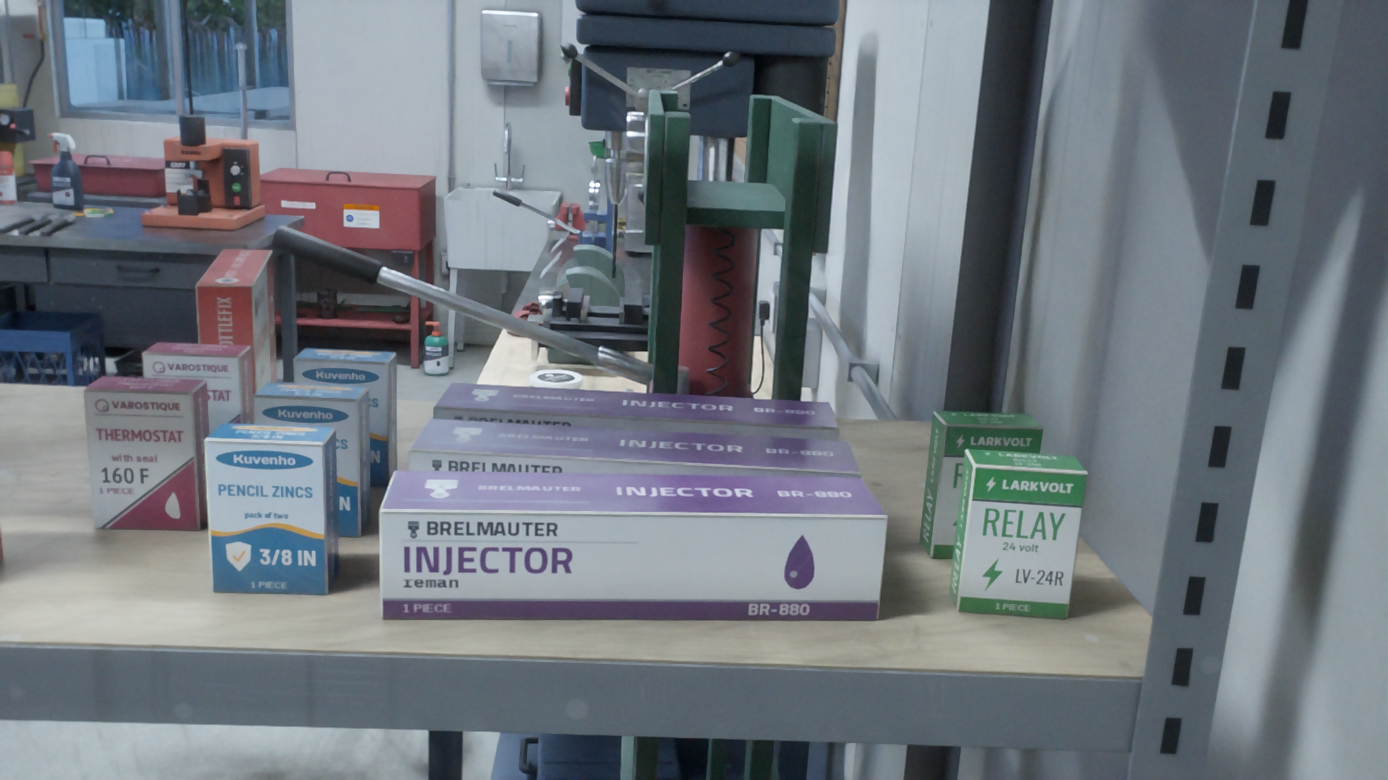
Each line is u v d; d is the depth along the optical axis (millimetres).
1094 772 934
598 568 649
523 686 619
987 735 634
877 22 1934
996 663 634
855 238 2046
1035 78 954
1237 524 605
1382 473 594
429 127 6587
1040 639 662
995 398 1022
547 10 6450
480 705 621
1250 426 592
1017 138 987
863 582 666
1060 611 686
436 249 6757
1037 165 1126
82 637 611
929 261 1524
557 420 806
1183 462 595
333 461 669
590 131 6617
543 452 727
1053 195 1078
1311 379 659
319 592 668
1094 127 988
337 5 6413
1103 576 748
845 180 2171
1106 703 631
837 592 666
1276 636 683
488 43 6356
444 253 6717
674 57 1962
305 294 6800
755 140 1639
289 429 664
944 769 1134
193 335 6210
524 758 2513
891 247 1752
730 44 1935
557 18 6461
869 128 1963
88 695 613
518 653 617
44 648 605
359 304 6824
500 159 6641
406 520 631
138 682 612
